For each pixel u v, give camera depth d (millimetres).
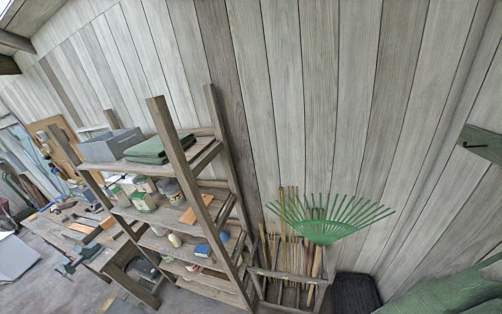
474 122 434
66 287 1596
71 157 770
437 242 572
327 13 486
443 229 548
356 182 769
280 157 824
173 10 607
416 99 527
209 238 697
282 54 592
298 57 582
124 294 1492
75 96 1055
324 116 664
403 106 552
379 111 588
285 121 725
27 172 2580
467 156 460
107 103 990
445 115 519
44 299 1490
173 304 1380
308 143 745
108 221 1262
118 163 713
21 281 1701
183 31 641
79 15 724
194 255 979
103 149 721
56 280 1681
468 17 381
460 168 486
